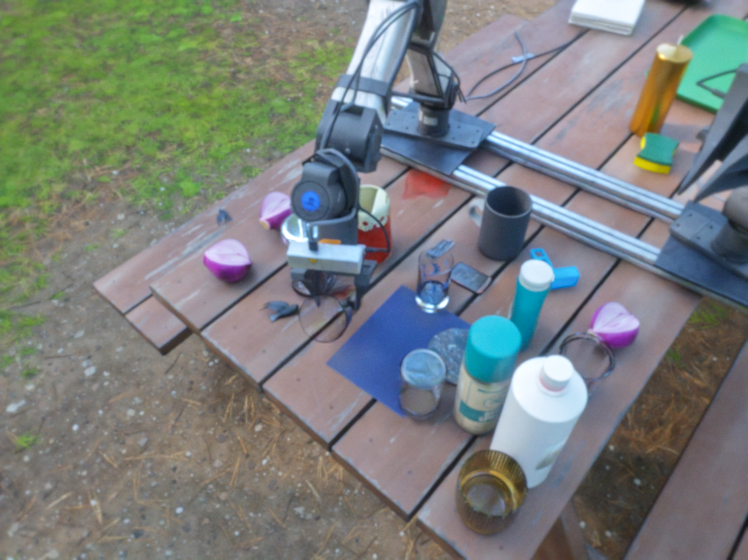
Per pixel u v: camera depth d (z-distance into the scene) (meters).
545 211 1.072
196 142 2.465
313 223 0.691
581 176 1.137
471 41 2.155
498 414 0.798
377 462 0.800
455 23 3.120
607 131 1.277
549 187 1.160
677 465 1.125
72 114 2.595
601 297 0.982
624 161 1.211
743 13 1.620
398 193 1.149
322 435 0.825
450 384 0.877
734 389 1.230
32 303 1.917
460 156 1.165
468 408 0.779
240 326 0.946
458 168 1.152
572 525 0.941
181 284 1.002
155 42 2.995
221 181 2.305
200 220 1.557
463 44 2.141
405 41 0.750
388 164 1.206
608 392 0.868
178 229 1.535
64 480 1.542
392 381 0.878
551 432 0.643
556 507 0.761
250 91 2.707
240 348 0.919
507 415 0.683
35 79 2.775
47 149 2.436
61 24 3.118
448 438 0.822
